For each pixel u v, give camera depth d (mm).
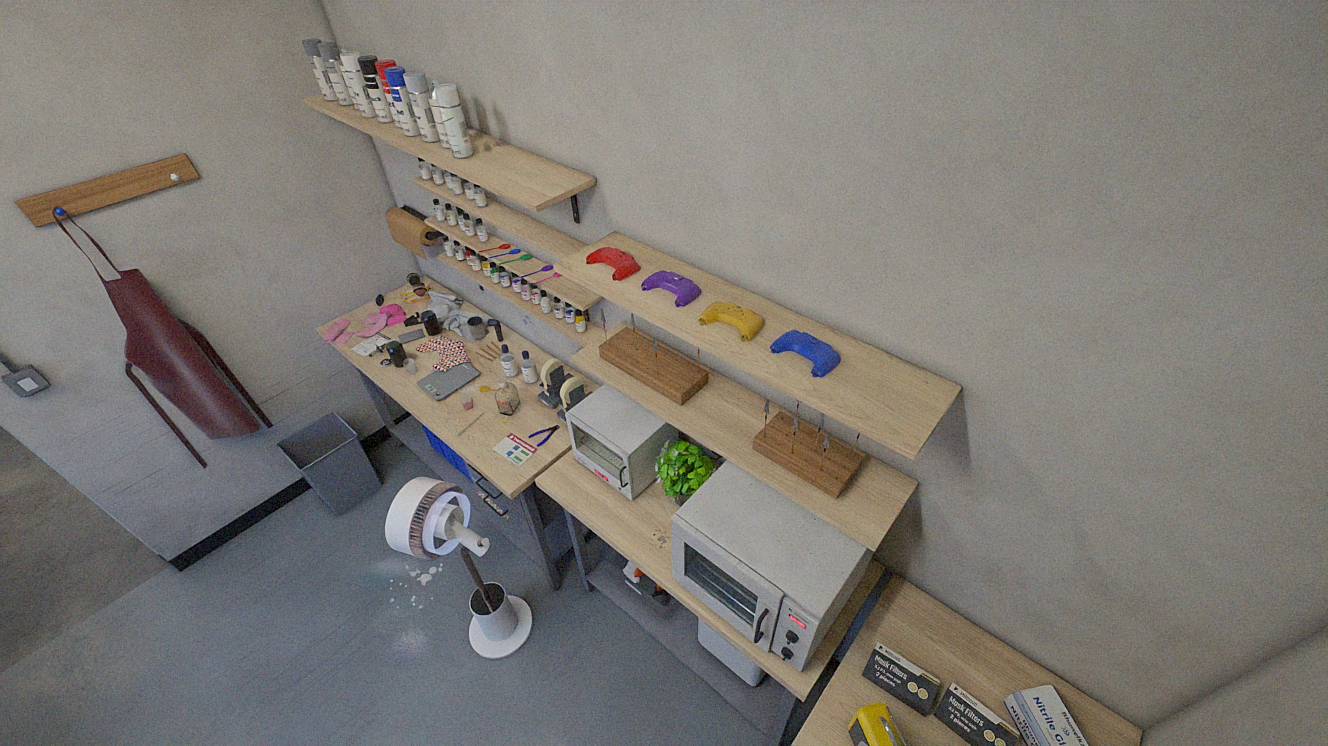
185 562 2826
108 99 1945
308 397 2949
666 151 1520
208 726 2334
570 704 2384
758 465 1602
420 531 1922
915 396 1289
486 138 1990
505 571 2818
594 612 2666
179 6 1980
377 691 2425
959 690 1547
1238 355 946
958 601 1718
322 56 2124
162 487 2600
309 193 2544
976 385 1291
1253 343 925
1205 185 861
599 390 2080
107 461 2393
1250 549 1096
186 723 2343
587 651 2538
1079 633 1480
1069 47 878
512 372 2485
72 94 1877
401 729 2321
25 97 1804
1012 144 995
